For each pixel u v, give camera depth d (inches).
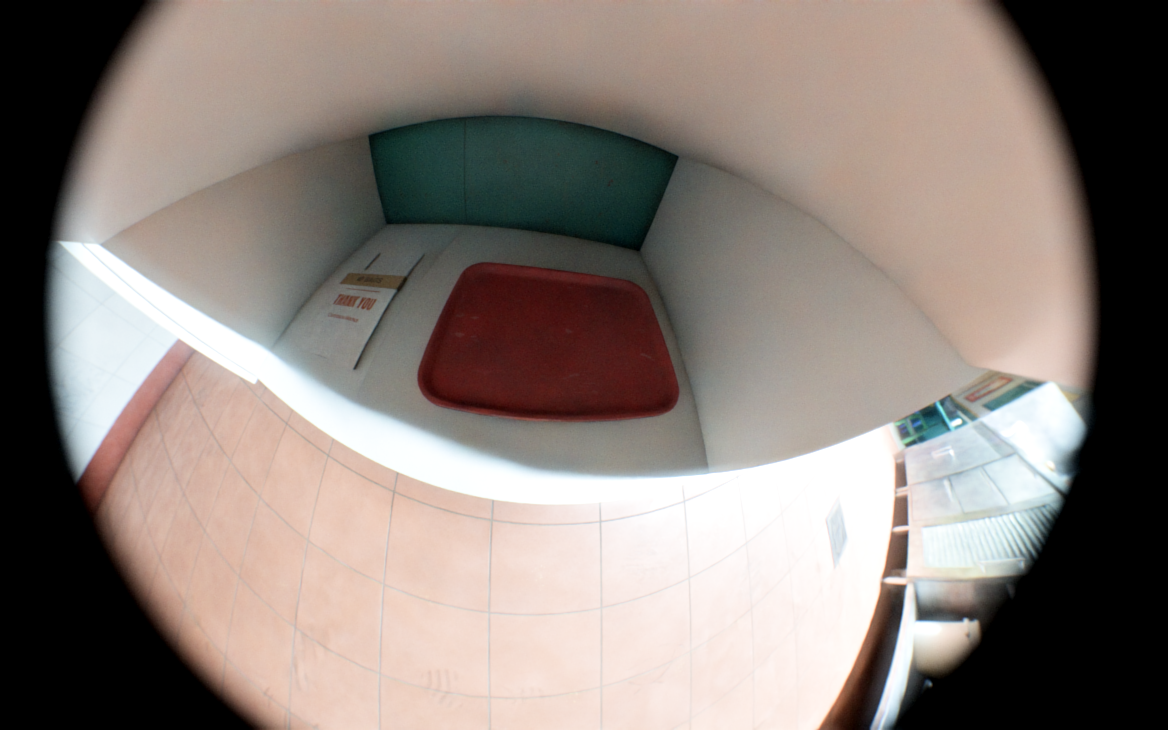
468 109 8.95
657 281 21.31
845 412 2.49
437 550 5.02
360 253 15.74
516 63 2.48
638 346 14.57
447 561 4.66
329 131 3.57
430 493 7.89
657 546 7.41
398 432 7.18
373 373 8.74
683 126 5.07
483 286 15.57
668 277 19.14
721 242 11.86
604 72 2.63
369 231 17.74
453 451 7.70
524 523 8.29
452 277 16.31
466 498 8.57
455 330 12.26
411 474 5.95
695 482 11.39
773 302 7.47
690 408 12.08
